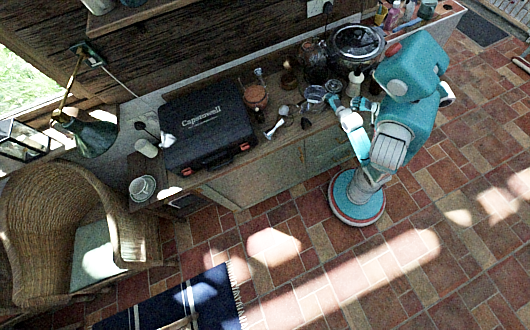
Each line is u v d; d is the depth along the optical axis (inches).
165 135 38.23
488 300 51.73
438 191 65.60
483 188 64.71
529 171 65.72
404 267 56.97
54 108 41.37
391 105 26.14
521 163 67.16
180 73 45.05
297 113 43.42
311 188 69.73
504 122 74.54
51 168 45.54
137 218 53.43
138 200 48.47
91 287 48.82
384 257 58.55
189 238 65.50
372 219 59.26
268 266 60.05
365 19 54.85
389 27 67.32
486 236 58.51
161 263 55.55
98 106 43.92
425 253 58.09
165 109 41.09
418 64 20.45
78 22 31.41
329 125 41.80
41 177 46.08
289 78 46.09
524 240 57.07
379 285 55.56
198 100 41.52
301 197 68.62
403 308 52.77
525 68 83.30
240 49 46.62
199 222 67.59
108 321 56.35
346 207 60.42
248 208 68.45
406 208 64.13
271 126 42.48
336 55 42.57
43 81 67.22
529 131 72.03
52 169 46.03
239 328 53.54
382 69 22.25
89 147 30.32
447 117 77.62
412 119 24.67
